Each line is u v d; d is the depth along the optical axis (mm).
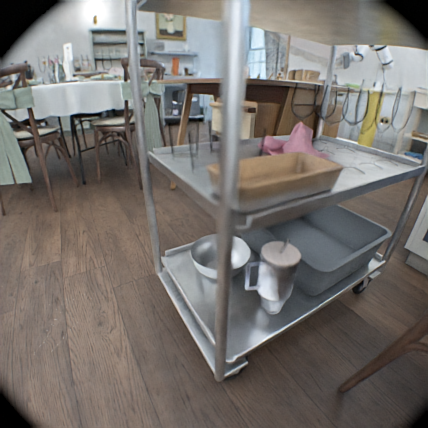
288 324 595
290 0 396
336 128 1167
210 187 470
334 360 715
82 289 940
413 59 2327
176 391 631
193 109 4581
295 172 546
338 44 753
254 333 591
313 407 597
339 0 356
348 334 797
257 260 839
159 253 804
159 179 2031
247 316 635
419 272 1077
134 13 466
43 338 735
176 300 738
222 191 299
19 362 648
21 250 1134
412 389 612
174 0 420
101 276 1010
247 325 611
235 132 262
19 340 715
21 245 1169
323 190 460
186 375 672
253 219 339
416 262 1089
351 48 2363
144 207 1577
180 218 1464
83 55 3606
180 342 765
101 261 1095
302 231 1006
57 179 2002
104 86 1547
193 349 745
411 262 1111
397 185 2131
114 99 1650
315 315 870
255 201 371
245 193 353
